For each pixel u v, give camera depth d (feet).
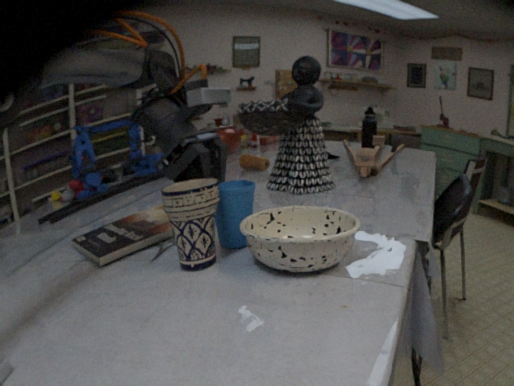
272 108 2.097
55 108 6.310
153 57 1.114
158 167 1.501
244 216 1.726
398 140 4.750
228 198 1.619
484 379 4.933
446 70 10.709
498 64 9.026
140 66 1.102
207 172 1.558
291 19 8.575
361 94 12.336
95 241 1.962
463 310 6.313
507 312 6.369
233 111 10.026
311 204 2.510
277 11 8.085
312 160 2.688
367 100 12.679
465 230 9.922
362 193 2.829
